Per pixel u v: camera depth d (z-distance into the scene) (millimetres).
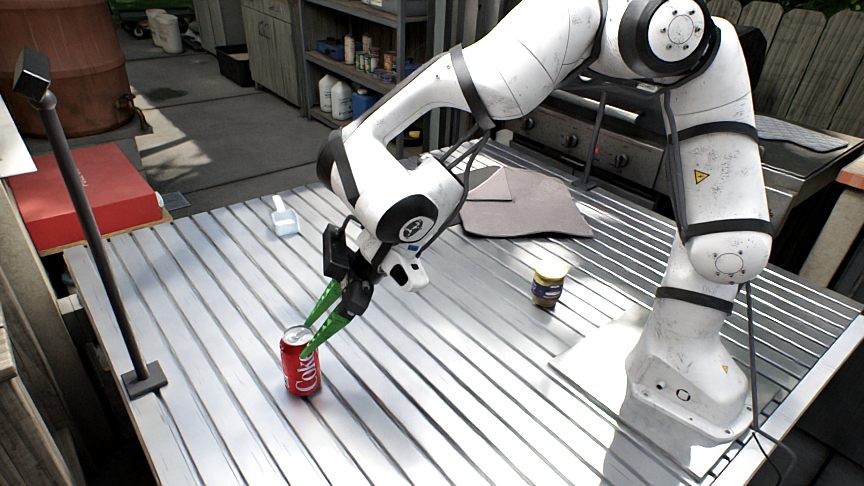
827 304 1221
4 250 1194
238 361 975
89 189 1727
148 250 1262
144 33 5988
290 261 1253
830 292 1262
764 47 1704
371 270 802
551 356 1041
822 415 1683
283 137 3774
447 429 870
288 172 3292
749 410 926
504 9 2779
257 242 1315
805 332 1132
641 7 596
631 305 1178
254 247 1296
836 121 1925
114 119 2604
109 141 2615
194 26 5732
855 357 1558
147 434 836
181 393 907
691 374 878
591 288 1225
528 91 647
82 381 1450
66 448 1347
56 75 2343
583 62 676
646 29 594
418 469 806
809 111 1976
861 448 1628
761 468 1666
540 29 626
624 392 946
